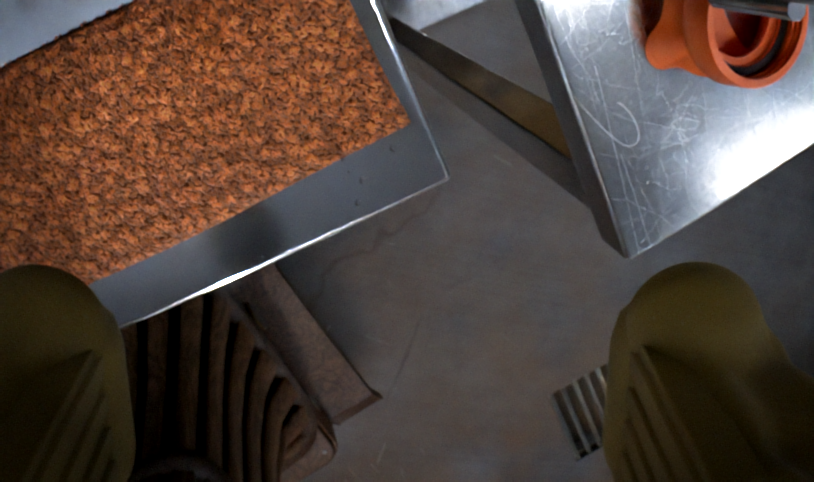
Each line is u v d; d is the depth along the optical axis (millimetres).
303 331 1110
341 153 326
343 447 1288
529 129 523
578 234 1373
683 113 408
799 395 76
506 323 1351
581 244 1377
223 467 735
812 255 1547
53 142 293
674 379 79
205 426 756
